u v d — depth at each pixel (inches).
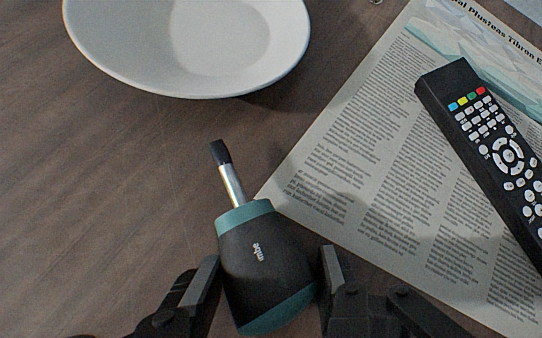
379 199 6.90
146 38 5.95
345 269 5.09
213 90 5.58
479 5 11.75
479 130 7.91
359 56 8.34
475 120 7.96
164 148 5.60
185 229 5.25
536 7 16.92
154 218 5.13
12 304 4.14
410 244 6.77
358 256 6.24
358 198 6.71
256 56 6.76
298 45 6.69
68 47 5.62
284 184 6.19
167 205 5.28
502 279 7.37
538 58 11.96
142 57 5.61
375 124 7.65
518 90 10.62
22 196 4.60
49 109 5.14
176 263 5.02
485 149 7.69
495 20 11.79
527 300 7.42
